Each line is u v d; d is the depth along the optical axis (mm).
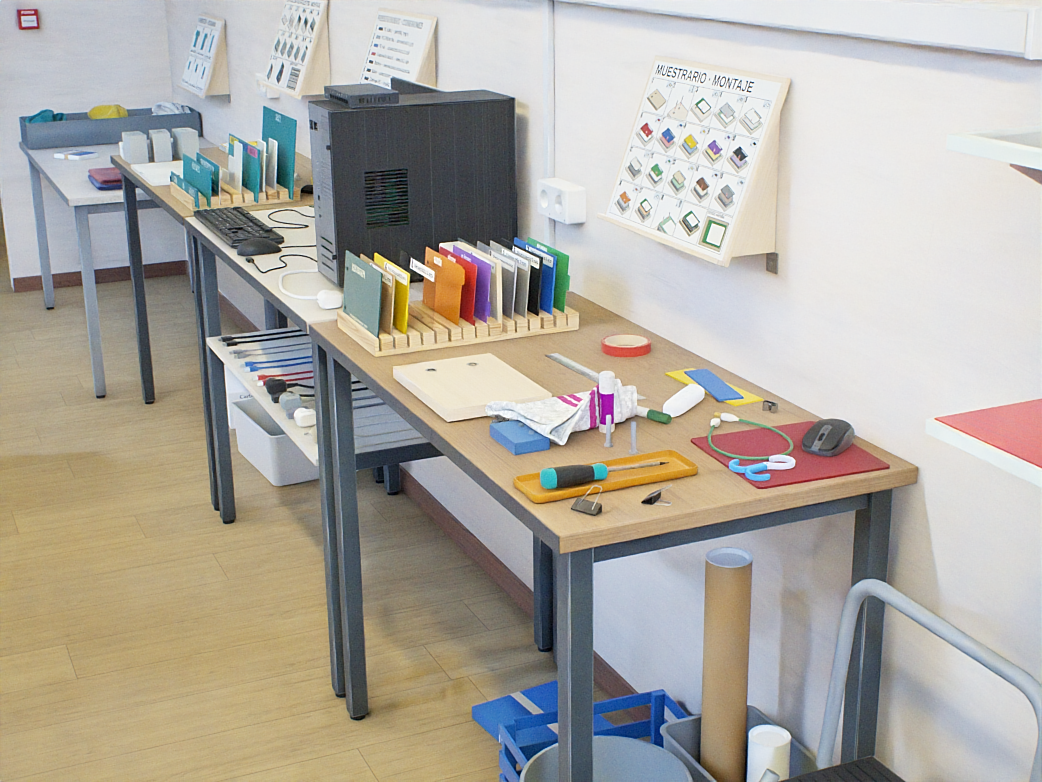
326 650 3630
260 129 5654
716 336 2757
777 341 2570
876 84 2225
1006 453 1682
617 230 3063
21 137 6504
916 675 2337
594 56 3050
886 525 2294
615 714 3325
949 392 2169
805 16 2297
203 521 4401
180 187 4389
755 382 2654
